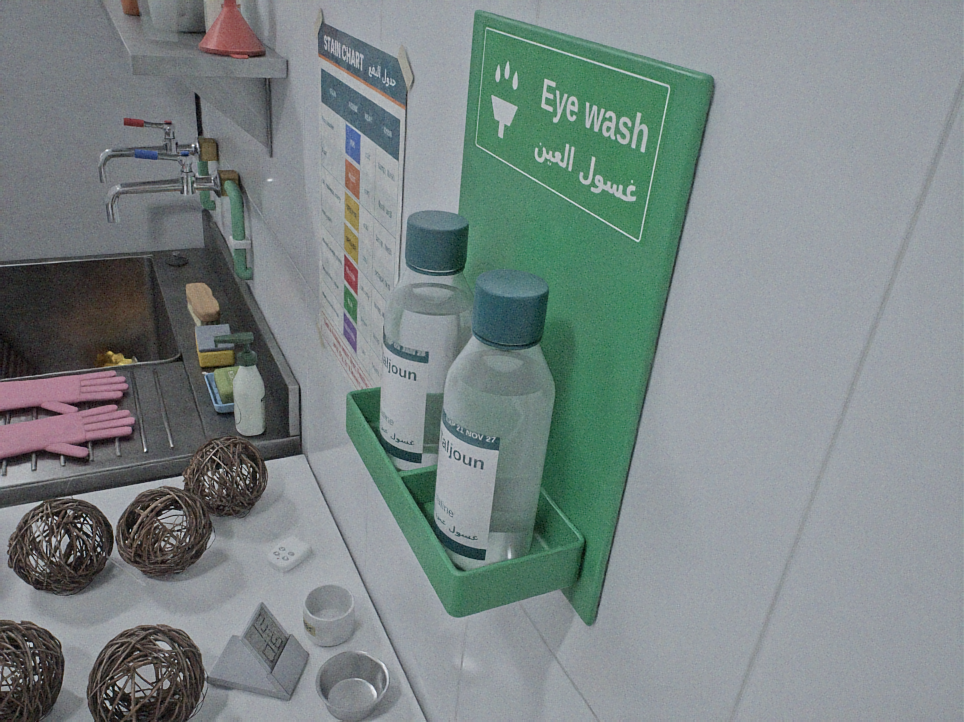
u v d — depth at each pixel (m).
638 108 0.417
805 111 0.332
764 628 0.396
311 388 1.244
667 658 0.474
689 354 0.419
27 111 1.775
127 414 1.352
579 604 0.546
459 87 0.626
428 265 0.550
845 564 0.345
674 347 0.430
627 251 0.443
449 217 0.562
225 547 1.131
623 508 0.495
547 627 0.613
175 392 1.449
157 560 1.017
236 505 1.202
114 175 1.914
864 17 0.302
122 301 1.998
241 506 1.170
